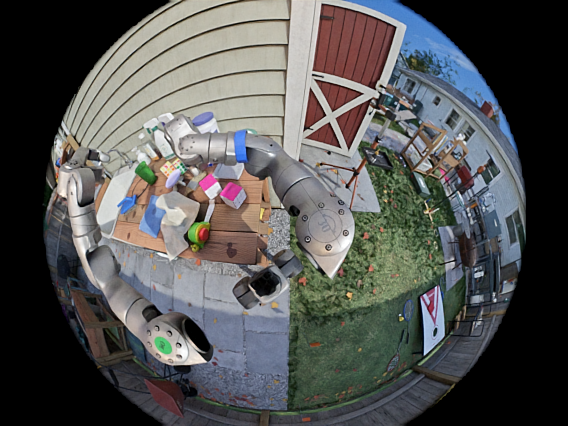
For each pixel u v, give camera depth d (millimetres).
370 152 918
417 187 1649
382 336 835
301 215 158
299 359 791
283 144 683
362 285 1108
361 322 942
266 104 473
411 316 873
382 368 610
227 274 1120
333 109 1259
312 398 508
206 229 372
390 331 848
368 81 779
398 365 566
